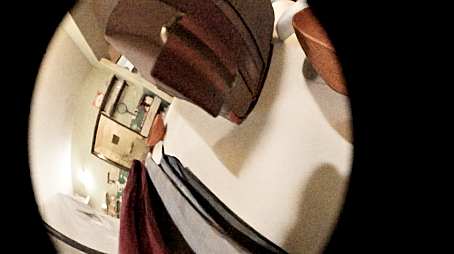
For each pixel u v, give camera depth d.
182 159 0.181
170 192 0.075
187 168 0.152
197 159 0.144
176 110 0.322
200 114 0.179
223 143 0.112
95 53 0.421
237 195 0.074
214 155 0.118
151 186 0.103
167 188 0.079
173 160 0.161
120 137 3.344
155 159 0.356
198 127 0.170
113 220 0.240
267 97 0.071
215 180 0.103
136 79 1.232
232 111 0.071
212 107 0.053
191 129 0.189
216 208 0.078
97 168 1.212
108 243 0.114
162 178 0.091
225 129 0.116
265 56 0.054
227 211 0.070
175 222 0.058
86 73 0.605
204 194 0.097
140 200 0.060
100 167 1.269
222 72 0.053
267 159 0.060
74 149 0.705
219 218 0.069
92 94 0.922
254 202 0.057
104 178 1.339
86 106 0.866
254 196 0.059
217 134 0.125
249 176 0.071
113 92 1.273
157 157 0.339
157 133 0.302
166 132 0.336
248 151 0.080
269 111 0.067
